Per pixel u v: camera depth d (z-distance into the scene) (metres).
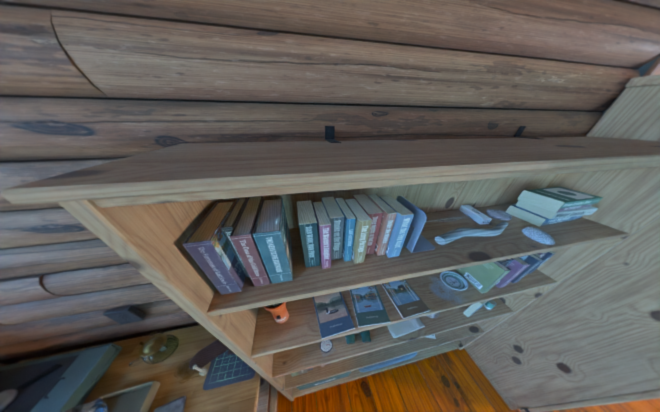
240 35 0.331
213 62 0.336
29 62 0.285
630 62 0.544
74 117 0.342
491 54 0.464
